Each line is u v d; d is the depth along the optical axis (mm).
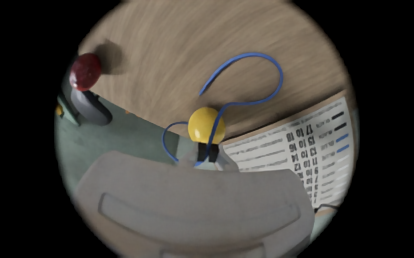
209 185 58
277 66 92
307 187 133
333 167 86
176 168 65
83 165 326
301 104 141
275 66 96
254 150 233
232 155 278
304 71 84
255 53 86
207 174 65
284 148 181
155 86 141
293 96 131
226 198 51
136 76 120
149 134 900
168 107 187
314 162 127
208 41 83
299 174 153
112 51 70
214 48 91
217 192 54
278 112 174
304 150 147
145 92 151
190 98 166
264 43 74
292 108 156
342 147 70
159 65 109
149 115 212
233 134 269
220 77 127
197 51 95
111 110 650
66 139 224
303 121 145
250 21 55
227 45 86
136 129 812
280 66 93
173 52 95
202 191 53
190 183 57
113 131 631
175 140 1102
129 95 154
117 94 147
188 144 906
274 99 147
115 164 50
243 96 153
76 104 186
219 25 65
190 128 145
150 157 830
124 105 178
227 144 272
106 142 556
